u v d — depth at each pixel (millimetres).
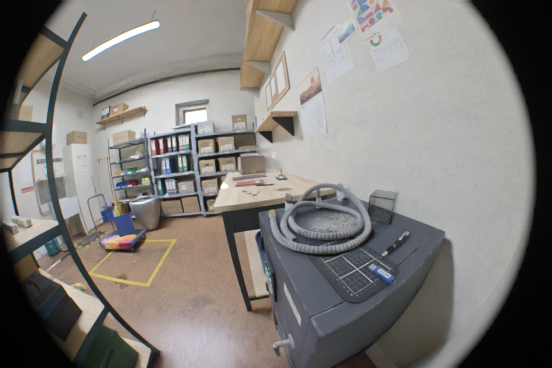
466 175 147
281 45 1102
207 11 1274
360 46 379
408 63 233
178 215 2674
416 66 212
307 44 720
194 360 365
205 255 1537
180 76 2534
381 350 252
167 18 1136
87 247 1141
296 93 1046
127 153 2536
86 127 1870
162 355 324
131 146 2543
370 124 470
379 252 227
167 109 2645
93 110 2017
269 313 789
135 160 2607
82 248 1061
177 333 534
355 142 572
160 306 729
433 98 202
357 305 133
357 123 538
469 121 116
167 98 2602
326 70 636
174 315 683
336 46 500
